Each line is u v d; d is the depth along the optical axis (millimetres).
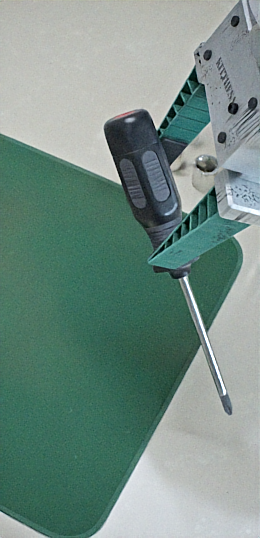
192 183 753
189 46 837
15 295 695
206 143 778
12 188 745
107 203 740
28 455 631
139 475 629
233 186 456
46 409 649
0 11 857
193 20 855
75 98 801
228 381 667
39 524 605
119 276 705
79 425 643
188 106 523
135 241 722
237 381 667
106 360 669
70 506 613
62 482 621
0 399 652
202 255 717
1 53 828
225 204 453
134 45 836
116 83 811
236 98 444
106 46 834
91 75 815
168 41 840
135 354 672
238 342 683
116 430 642
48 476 623
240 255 718
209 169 753
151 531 608
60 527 605
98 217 733
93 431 641
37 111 792
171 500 620
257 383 666
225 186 456
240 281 710
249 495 623
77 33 843
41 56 826
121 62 824
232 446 641
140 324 685
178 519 613
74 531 604
